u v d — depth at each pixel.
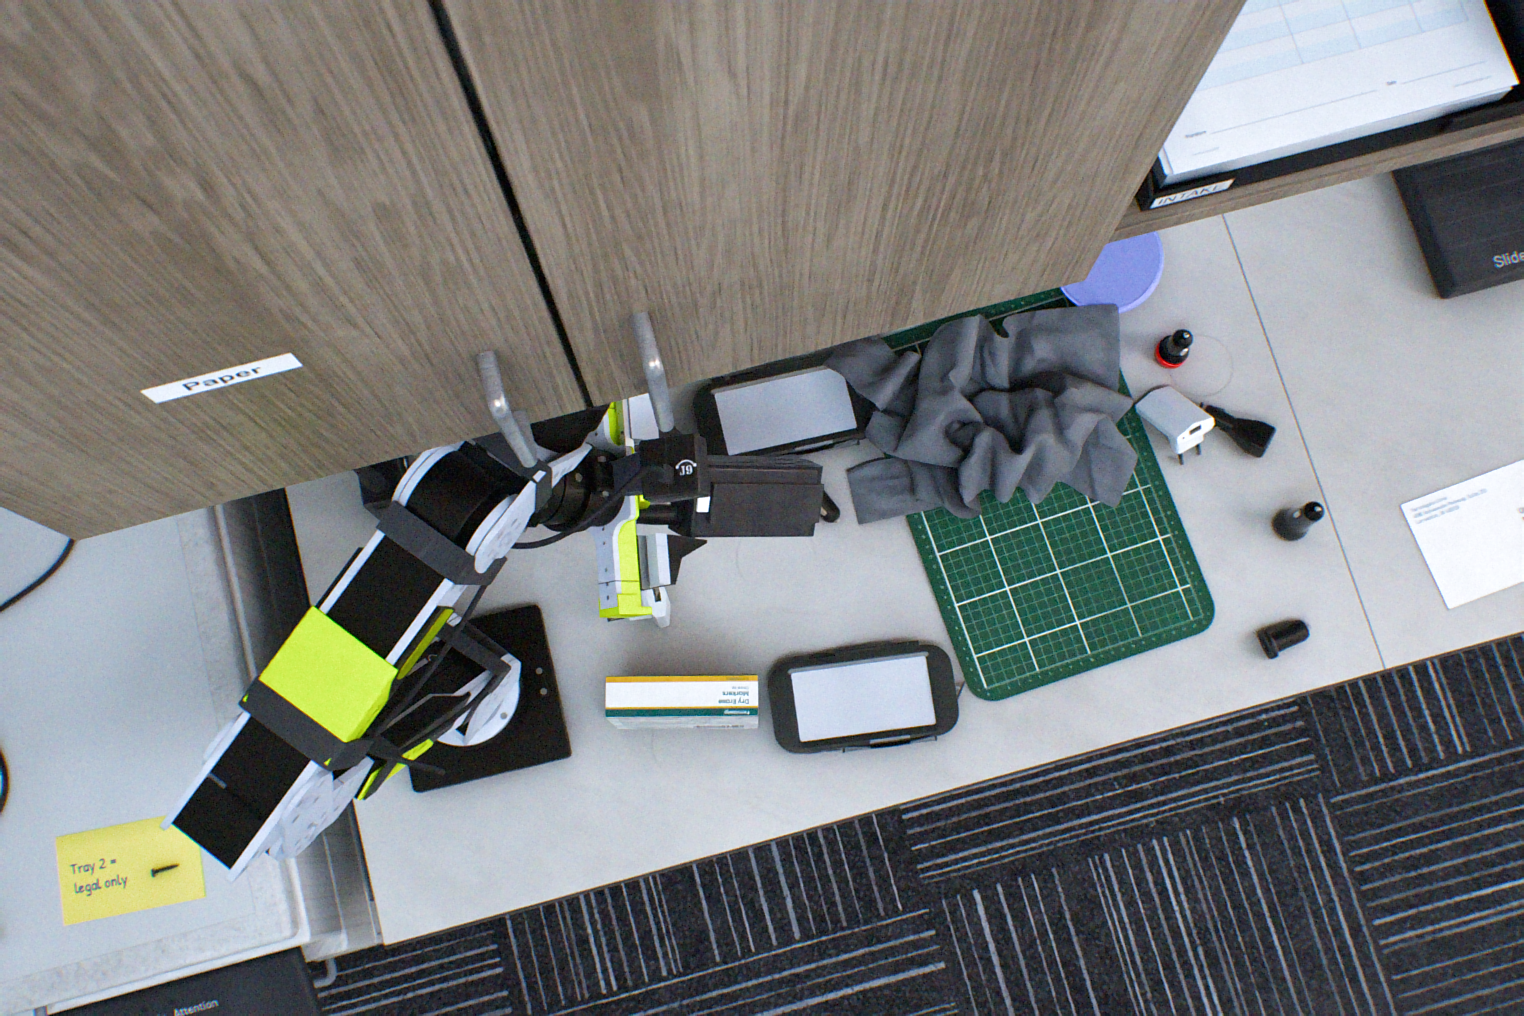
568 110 0.575
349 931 1.497
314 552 1.460
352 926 1.512
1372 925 2.274
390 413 0.849
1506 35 0.953
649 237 0.710
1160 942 2.268
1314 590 1.455
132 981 1.331
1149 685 1.436
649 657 1.440
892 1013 2.246
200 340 0.687
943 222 0.792
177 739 1.366
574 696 1.432
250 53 0.486
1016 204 0.795
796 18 0.555
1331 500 1.473
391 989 2.251
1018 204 0.796
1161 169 0.936
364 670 0.992
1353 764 2.322
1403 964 2.262
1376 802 2.310
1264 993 2.253
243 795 0.996
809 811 1.411
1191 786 2.314
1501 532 1.465
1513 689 2.346
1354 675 1.438
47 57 0.460
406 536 0.996
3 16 0.436
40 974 1.325
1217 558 1.461
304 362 0.745
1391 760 2.323
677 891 2.281
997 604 1.449
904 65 0.612
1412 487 1.476
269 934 1.332
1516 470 1.478
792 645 1.443
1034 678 1.434
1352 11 0.950
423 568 0.997
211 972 1.384
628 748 1.423
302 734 0.991
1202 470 1.478
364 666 0.992
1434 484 1.476
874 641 1.444
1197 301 1.514
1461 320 1.510
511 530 1.013
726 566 1.458
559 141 0.597
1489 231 1.492
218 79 0.495
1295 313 1.511
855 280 0.842
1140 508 1.468
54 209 0.545
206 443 0.817
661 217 0.692
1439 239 1.490
